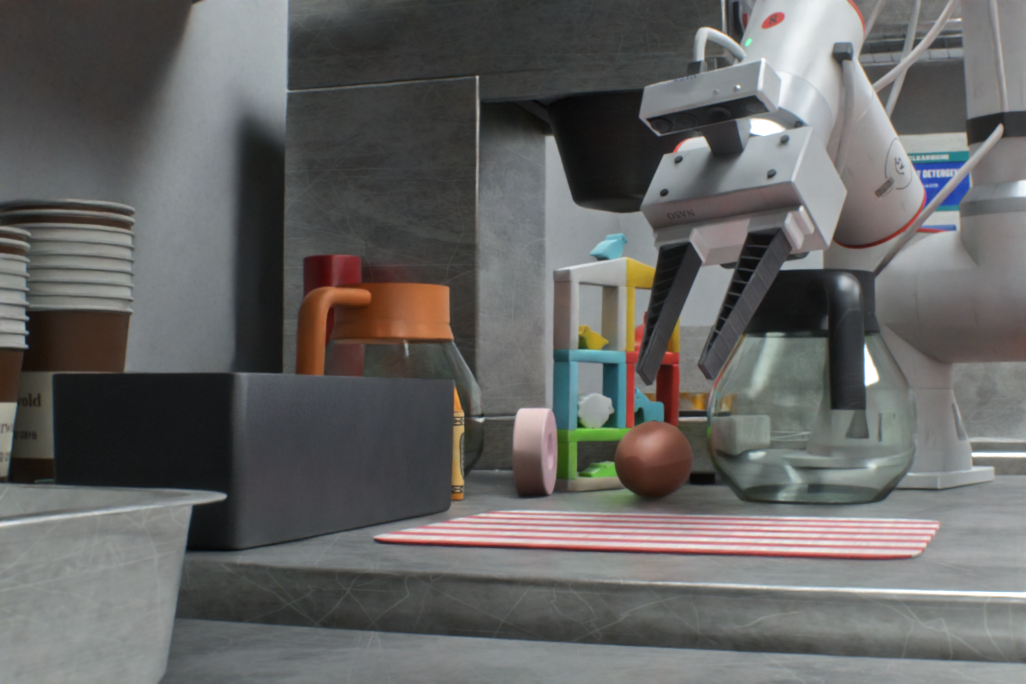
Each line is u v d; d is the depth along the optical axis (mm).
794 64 971
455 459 1099
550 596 629
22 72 1162
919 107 2749
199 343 1418
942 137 2635
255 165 1528
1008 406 2651
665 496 1153
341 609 661
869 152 1034
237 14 1494
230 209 1478
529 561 692
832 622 590
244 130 1507
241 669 518
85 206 911
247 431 735
